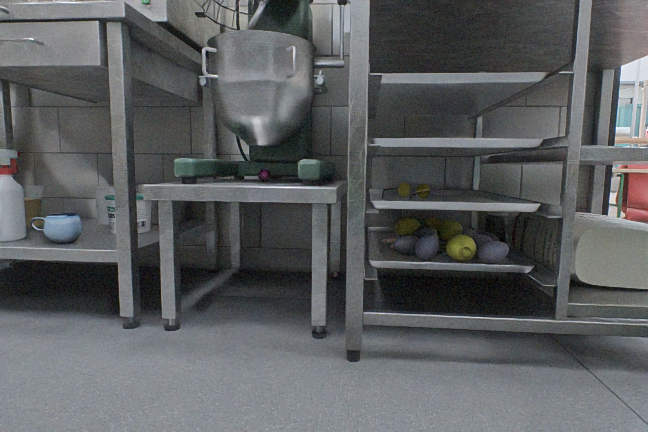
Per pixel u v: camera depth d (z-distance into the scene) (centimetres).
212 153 167.2
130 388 82.5
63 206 184.0
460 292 149.8
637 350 102.9
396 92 109.2
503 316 92.2
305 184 109.4
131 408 75.7
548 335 111.6
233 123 117.2
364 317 93.9
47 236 116.6
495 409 76.8
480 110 140.4
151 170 178.1
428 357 97.7
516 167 164.0
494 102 123.4
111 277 164.2
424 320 92.7
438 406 77.6
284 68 111.5
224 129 173.2
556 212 90.0
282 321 119.5
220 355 97.5
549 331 90.3
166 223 108.1
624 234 101.6
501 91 106.0
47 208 184.6
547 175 163.2
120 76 104.9
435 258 113.7
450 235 138.2
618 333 89.0
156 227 152.4
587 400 80.2
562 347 104.2
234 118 115.5
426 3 93.8
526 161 114.5
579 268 103.3
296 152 145.4
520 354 99.9
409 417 74.0
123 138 106.6
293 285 156.1
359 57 86.9
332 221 161.6
